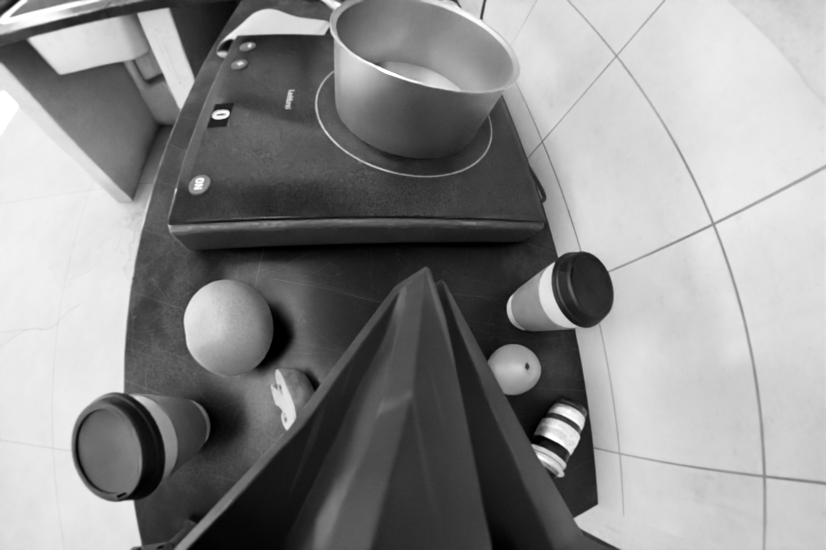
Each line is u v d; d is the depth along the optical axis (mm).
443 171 263
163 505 153
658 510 182
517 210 273
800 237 102
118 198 898
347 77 196
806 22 69
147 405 121
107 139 730
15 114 786
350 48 242
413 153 251
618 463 240
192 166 199
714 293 165
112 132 751
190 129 270
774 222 118
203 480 174
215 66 309
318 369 236
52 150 849
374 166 245
